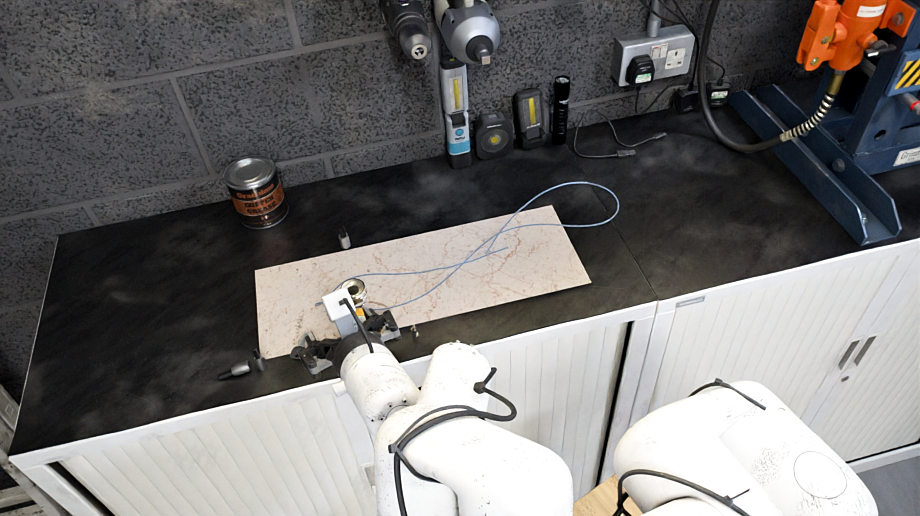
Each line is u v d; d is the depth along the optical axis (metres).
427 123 1.351
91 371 1.075
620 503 0.603
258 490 1.246
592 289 1.120
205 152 1.282
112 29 1.080
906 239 1.148
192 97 1.193
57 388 1.058
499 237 1.213
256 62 1.180
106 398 1.039
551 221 1.232
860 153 1.206
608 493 0.916
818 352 1.397
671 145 1.356
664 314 1.125
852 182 1.217
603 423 1.396
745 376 1.391
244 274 1.195
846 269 1.192
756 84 1.488
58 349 1.110
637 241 1.186
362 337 0.923
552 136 1.379
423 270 1.172
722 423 0.640
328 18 1.153
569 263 1.161
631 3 1.269
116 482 1.117
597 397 1.305
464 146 1.314
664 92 1.440
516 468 0.484
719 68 1.431
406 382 0.812
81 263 1.241
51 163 1.219
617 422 1.364
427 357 1.055
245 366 1.041
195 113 1.216
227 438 1.104
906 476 1.949
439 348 0.837
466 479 0.490
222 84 1.189
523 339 1.078
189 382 1.049
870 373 1.532
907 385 1.629
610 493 0.916
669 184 1.279
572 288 1.124
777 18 1.376
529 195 1.284
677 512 0.535
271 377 1.045
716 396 0.638
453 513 0.570
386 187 1.327
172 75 1.161
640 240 1.187
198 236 1.269
